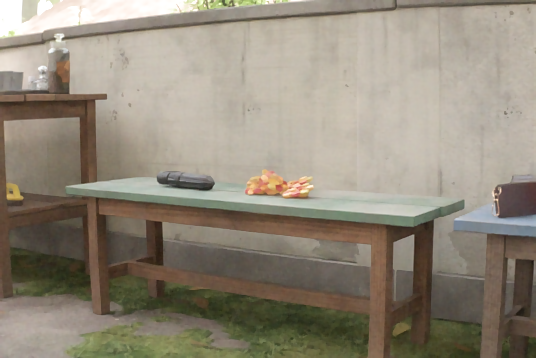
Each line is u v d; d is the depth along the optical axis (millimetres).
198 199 2159
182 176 2379
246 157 2757
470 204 2304
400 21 2371
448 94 2310
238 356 2081
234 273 2831
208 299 2698
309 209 1958
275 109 2669
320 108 2568
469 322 2333
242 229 2118
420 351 2097
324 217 1936
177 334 2279
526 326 1829
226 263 2847
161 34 2929
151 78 2978
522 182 1746
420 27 2336
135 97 3035
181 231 2963
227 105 2782
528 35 2148
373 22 2424
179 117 2915
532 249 1669
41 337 2212
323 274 2617
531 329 1822
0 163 2614
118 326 2351
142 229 3080
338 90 2524
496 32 2203
